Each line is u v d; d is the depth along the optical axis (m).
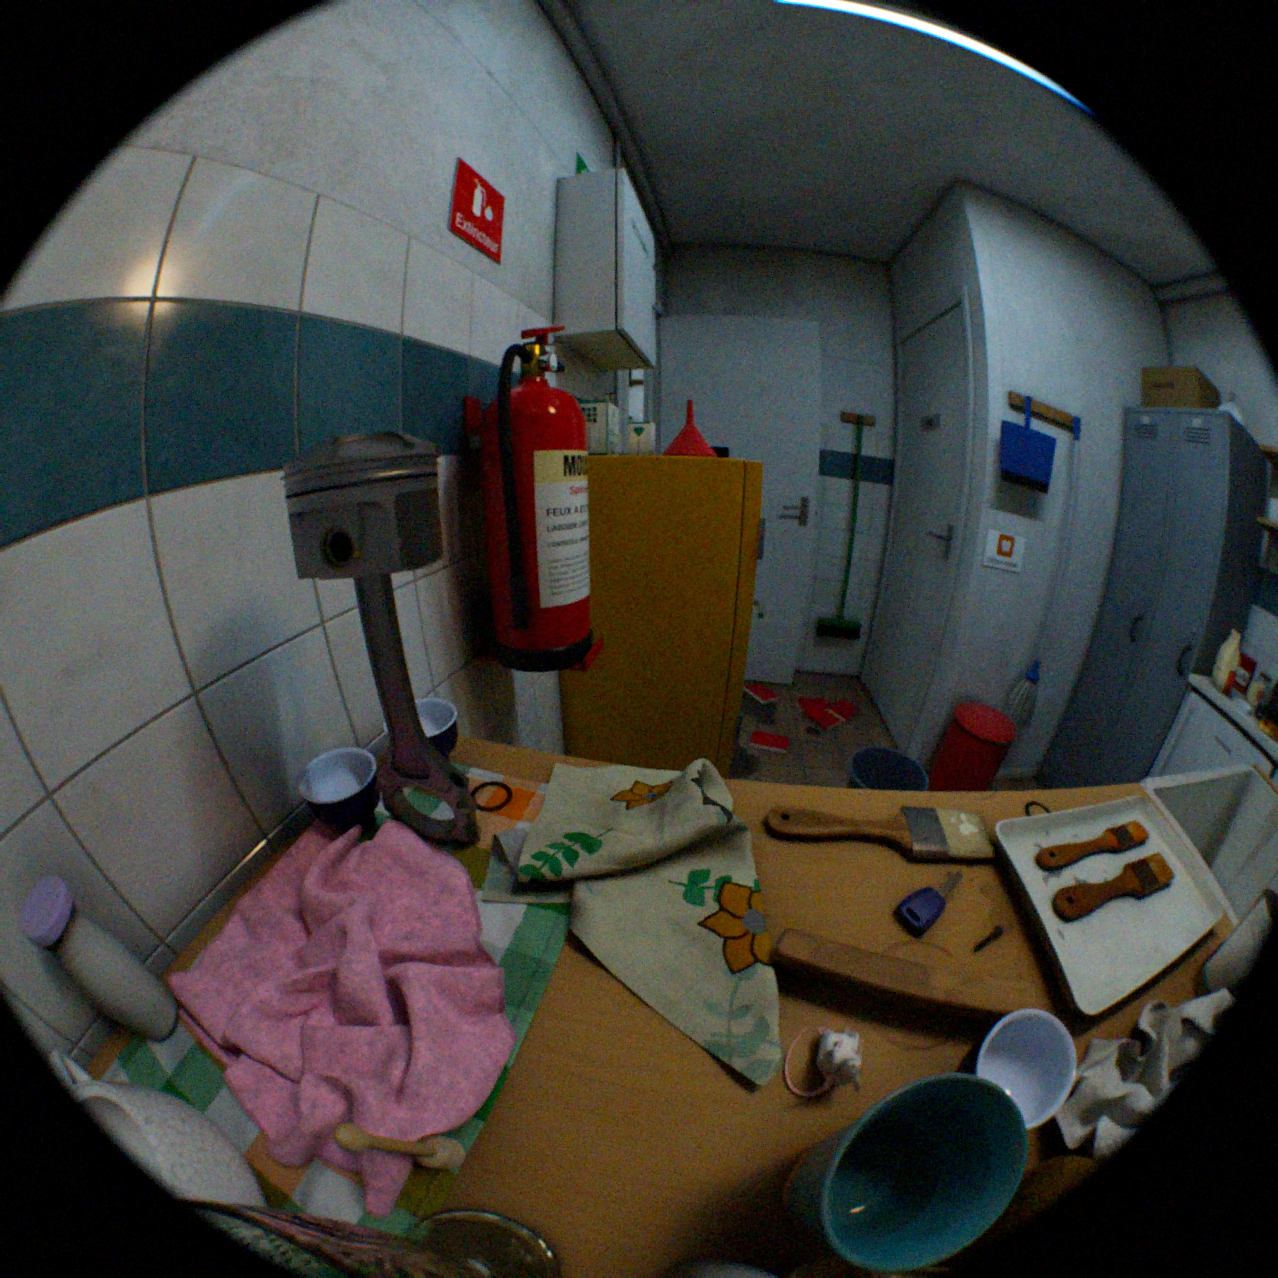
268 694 0.290
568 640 0.591
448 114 0.235
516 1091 0.139
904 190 0.789
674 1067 0.156
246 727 0.266
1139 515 0.760
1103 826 0.228
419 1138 0.085
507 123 0.341
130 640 0.159
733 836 0.304
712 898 0.256
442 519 0.519
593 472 0.805
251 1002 0.122
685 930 0.240
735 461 0.734
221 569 0.233
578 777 0.396
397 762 0.284
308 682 0.336
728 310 1.851
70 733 0.108
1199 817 0.205
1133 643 0.844
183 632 0.204
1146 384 0.553
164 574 0.183
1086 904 0.160
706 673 0.914
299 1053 0.119
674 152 0.898
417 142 0.230
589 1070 0.155
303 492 0.168
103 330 0.072
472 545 0.599
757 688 2.354
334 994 0.163
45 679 0.090
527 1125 0.120
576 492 0.527
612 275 0.653
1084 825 0.239
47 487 0.075
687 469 0.761
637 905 0.261
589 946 0.227
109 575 0.137
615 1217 0.070
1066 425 0.865
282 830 0.295
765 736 1.928
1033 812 0.284
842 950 0.191
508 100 0.305
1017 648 1.259
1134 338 0.520
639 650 0.931
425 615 0.511
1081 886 0.177
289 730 0.313
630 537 0.840
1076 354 0.724
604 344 0.806
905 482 1.826
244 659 0.263
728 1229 0.058
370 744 0.426
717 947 0.222
